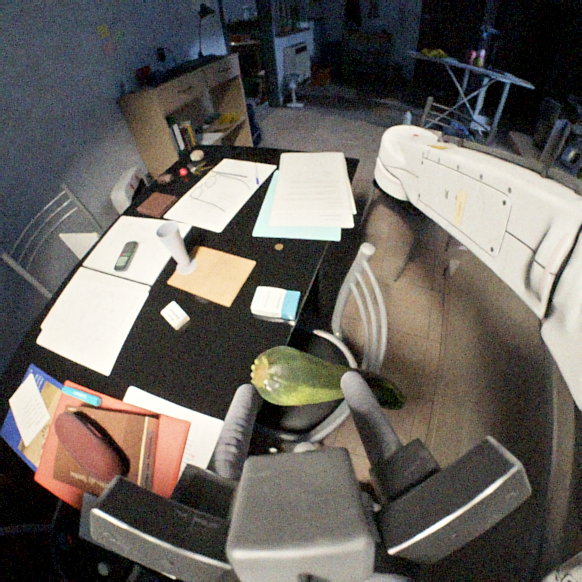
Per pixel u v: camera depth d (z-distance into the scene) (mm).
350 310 1384
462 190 186
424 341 1250
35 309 1106
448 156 196
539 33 1967
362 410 132
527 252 131
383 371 1186
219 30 1694
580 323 93
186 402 464
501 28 2230
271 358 163
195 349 527
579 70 2262
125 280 624
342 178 802
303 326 862
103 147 1264
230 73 1606
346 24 3331
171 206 813
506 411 519
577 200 98
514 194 133
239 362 506
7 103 661
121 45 1056
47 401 443
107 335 534
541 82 2494
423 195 252
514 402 500
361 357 1235
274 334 536
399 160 283
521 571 222
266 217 720
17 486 620
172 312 548
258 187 828
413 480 76
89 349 514
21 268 707
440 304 1360
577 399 94
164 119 1264
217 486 88
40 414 422
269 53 2578
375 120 2764
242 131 2139
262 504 53
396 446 99
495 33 1649
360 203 1869
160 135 1357
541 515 255
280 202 748
